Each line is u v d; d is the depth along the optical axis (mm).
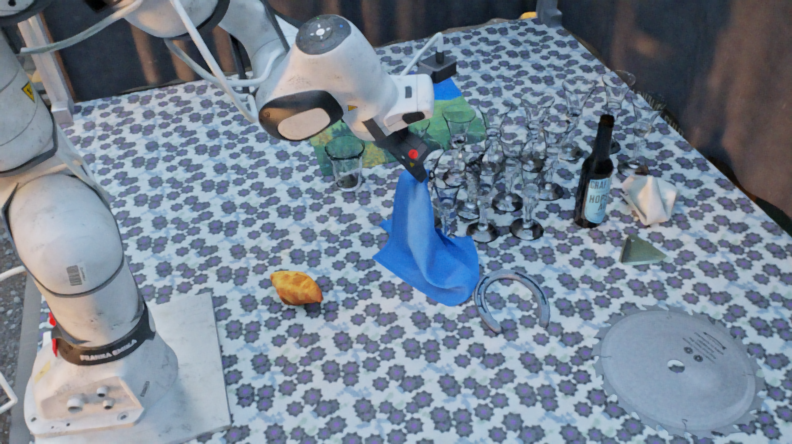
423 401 1062
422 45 1872
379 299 1216
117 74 1738
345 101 926
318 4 1776
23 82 757
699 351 1104
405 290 1229
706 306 1172
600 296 1198
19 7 638
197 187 1471
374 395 1074
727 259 1248
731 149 1418
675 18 1488
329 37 871
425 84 980
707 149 1463
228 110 1684
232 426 1048
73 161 856
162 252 1331
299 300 1175
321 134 1590
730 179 1839
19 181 848
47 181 846
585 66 1750
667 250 1271
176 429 1036
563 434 1012
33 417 1056
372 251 1305
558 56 1792
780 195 1326
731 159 1426
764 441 991
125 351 998
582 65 1754
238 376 1113
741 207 1345
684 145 1495
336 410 1058
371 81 917
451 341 1142
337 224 1365
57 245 786
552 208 1369
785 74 1221
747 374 1071
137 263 1313
